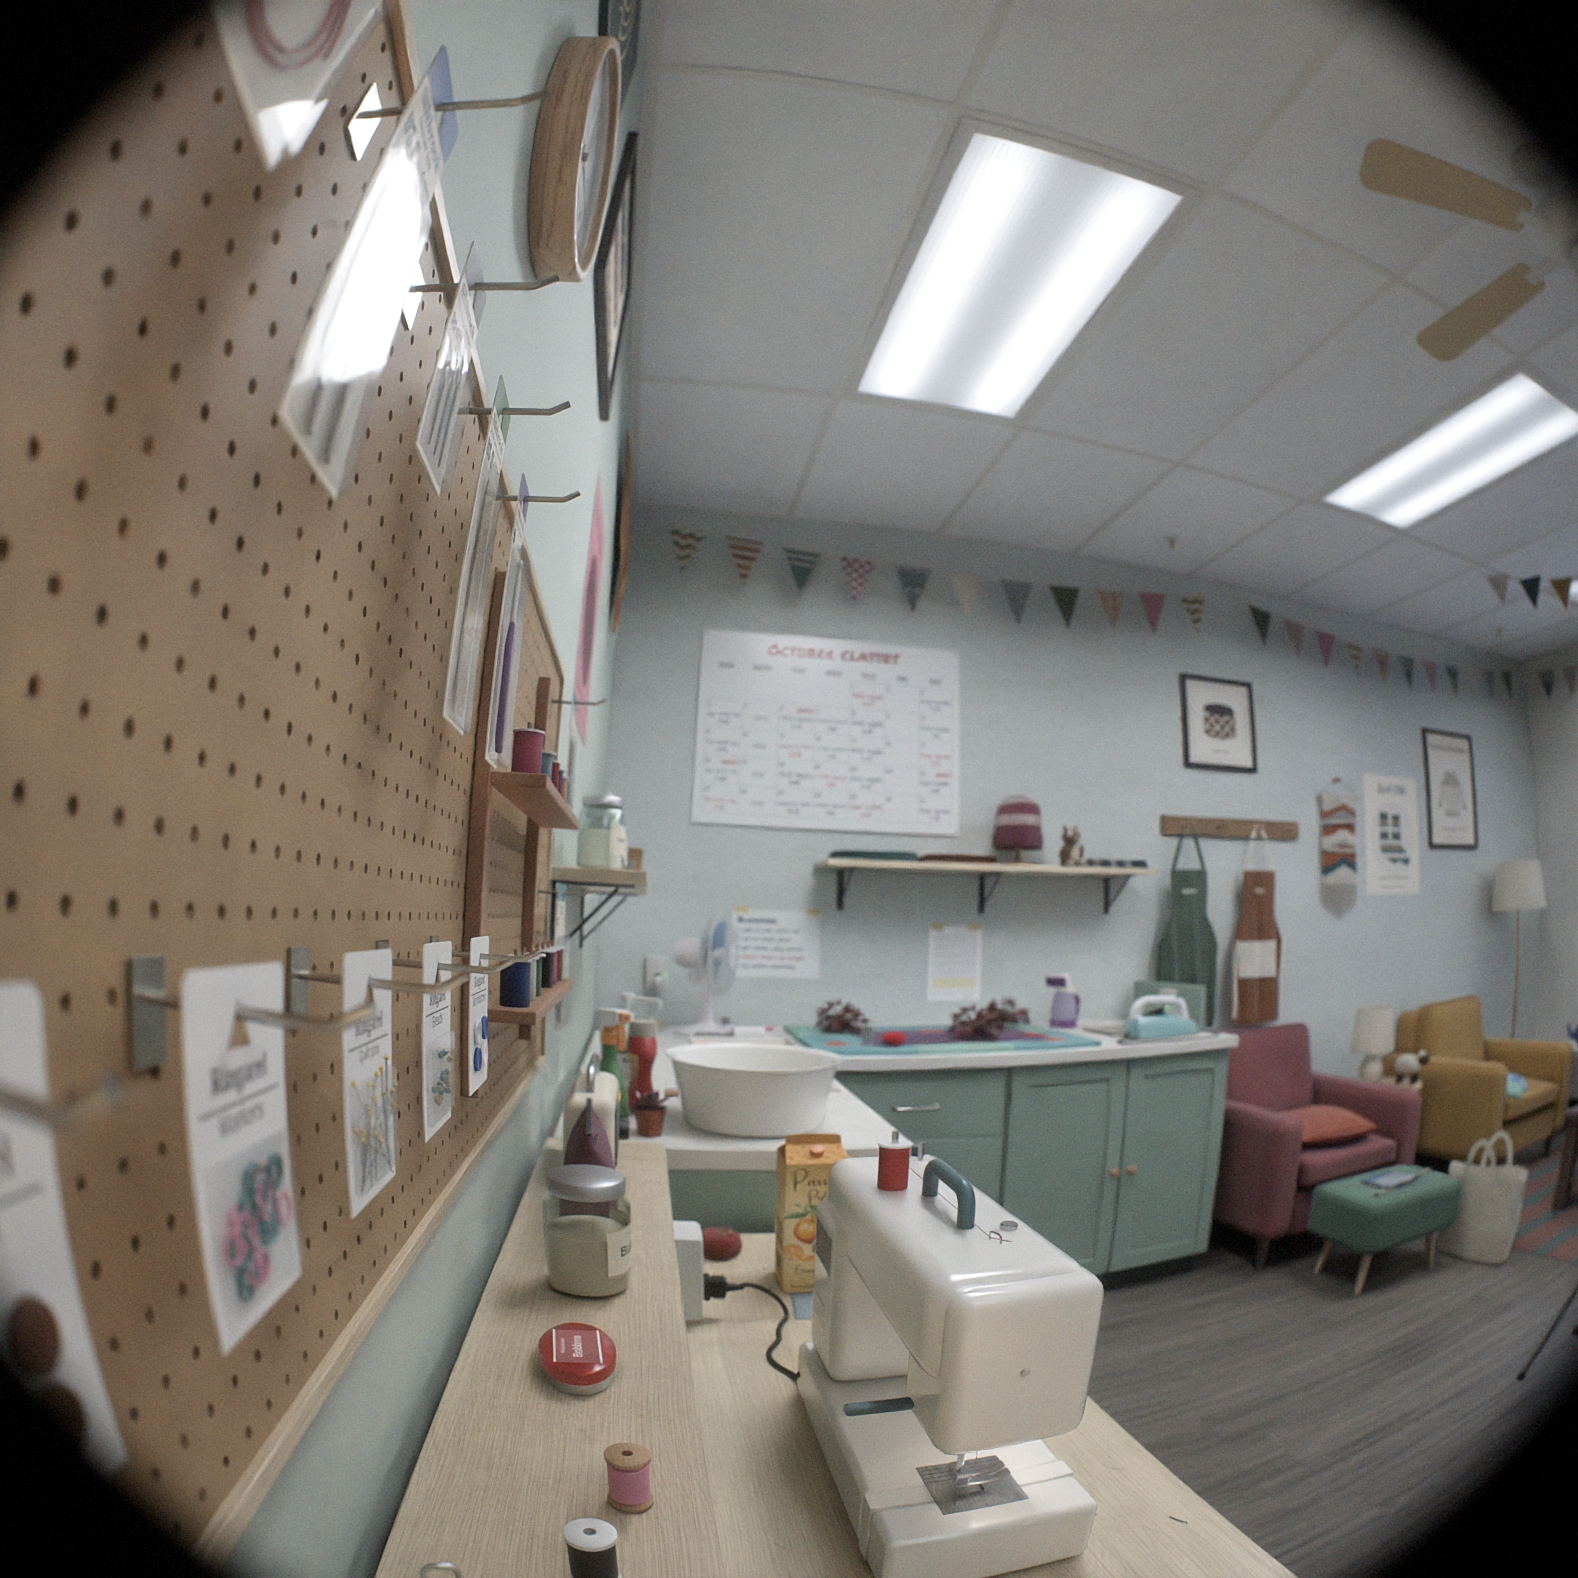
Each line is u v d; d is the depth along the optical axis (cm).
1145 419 252.1
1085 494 309.0
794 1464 64.7
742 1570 47.3
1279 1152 252.0
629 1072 169.8
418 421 45.7
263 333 23.9
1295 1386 164.8
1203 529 325.5
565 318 103.7
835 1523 54.6
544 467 106.6
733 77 131.4
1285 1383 167.9
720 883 320.8
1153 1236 256.2
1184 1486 54.0
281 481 28.4
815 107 140.3
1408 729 391.0
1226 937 353.2
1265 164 134.8
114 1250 16.2
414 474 46.4
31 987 11.2
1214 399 233.8
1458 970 378.6
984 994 331.4
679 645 330.5
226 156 17.1
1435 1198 212.6
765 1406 76.4
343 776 39.9
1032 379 238.0
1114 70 119.6
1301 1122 256.5
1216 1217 277.3
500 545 76.3
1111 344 215.6
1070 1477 51.5
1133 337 210.6
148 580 19.9
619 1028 143.3
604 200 88.3
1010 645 353.6
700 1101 150.1
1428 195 103.9
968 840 338.8
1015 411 256.9
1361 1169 254.9
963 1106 251.8
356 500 37.4
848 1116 168.4
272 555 28.8
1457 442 221.0
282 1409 24.5
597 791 278.1
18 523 13.1
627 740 322.3
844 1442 60.1
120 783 19.4
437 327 45.0
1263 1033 321.9
